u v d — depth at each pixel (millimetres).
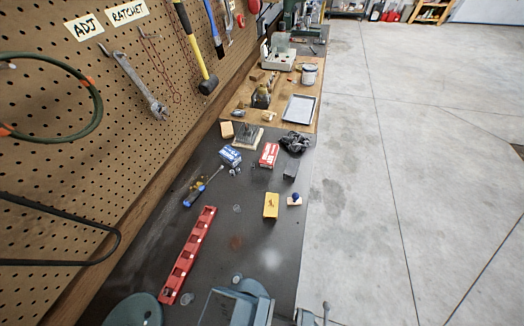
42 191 338
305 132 913
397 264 1285
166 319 467
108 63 404
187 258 551
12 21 269
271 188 709
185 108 687
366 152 1956
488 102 2519
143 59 483
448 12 4730
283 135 899
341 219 1494
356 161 1879
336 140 2076
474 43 3901
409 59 3425
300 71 1306
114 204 482
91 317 471
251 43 1214
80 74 319
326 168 1825
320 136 2120
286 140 830
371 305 1143
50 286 378
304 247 1361
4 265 279
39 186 332
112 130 440
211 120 933
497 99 2563
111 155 449
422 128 2191
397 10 4946
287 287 508
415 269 1264
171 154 689
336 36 4261
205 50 738
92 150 406
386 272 1255
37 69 302
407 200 1595
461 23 4799
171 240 590
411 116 2340
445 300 1155
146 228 615
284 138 843
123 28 420
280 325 388
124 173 493
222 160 801
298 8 1953
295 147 775
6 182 293
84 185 404
